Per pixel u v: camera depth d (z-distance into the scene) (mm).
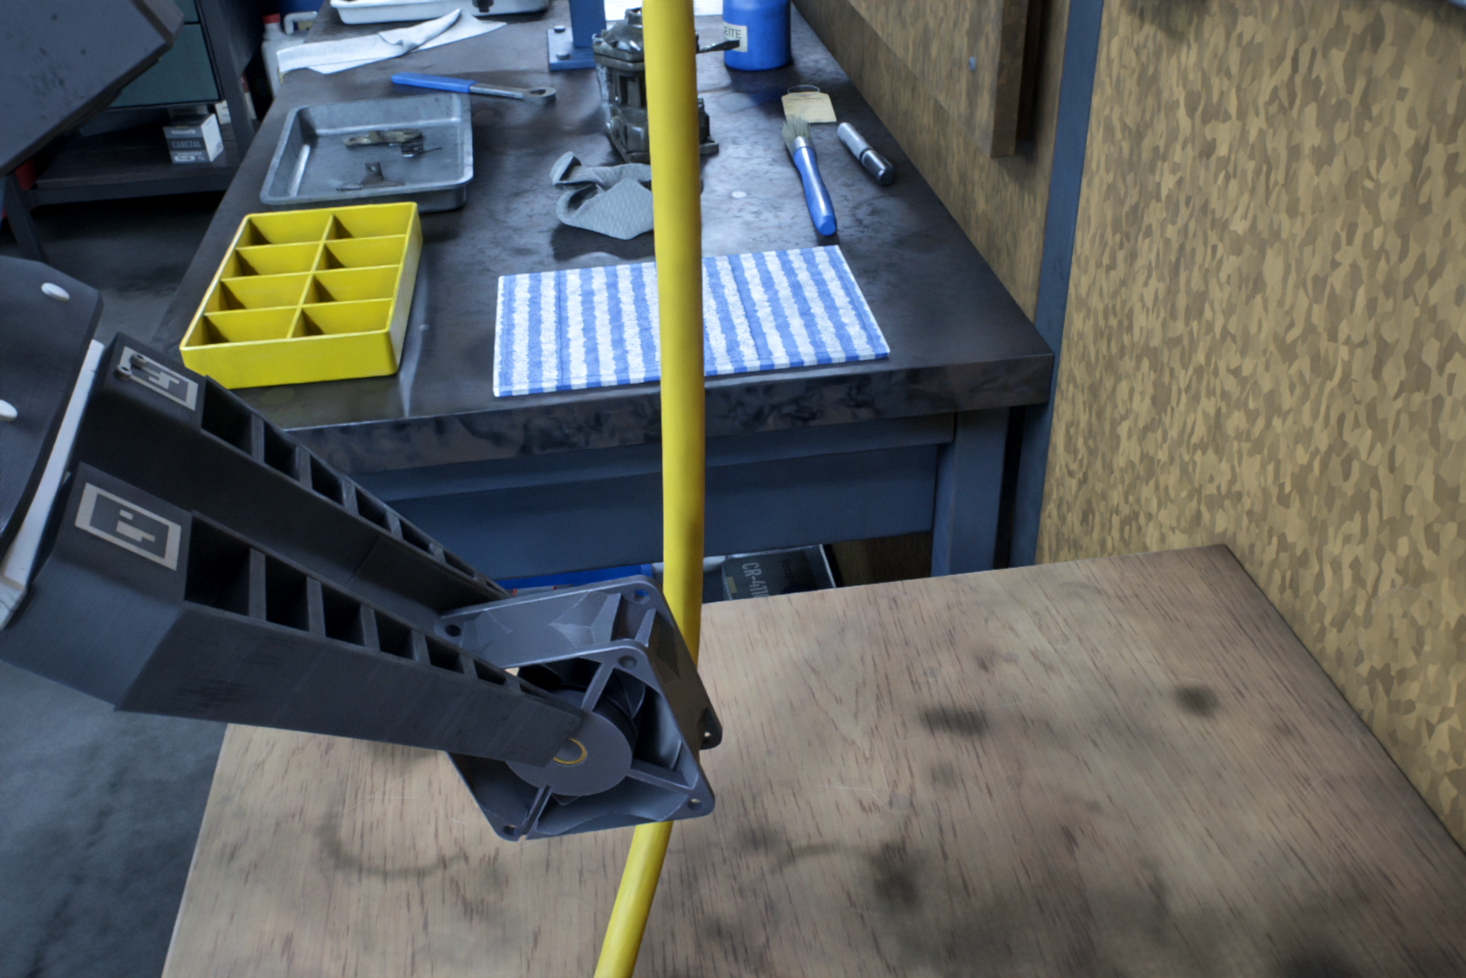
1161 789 532
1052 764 546
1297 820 516
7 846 1696
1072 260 839
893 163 1204
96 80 215
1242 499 648
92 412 277
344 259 1025
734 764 552
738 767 550
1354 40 517
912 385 886
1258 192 602
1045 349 892
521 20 1691
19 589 205
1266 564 631
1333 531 570
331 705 251
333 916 493
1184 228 679
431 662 279
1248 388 630
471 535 979
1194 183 663
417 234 1053
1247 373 630
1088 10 771
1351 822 514
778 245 1056
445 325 955
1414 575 515
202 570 254
